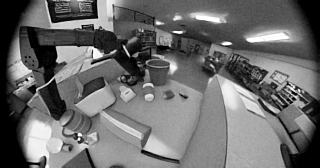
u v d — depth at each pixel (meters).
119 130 0.138
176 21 3.121
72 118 0.073
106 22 0.562
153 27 3.045
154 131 0.200
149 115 0.256
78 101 0.112
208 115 0.177
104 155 0.079
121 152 0.110
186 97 0.351
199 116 0.252
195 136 0.164
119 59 0.173
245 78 2.831
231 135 0.057
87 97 0.142
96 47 0.104
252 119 0.066
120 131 0.137
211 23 2.033
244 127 0.059
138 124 0.186
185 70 2.923
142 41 2.690
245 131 0.052
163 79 0.400
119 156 0.096
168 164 0.101
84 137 0.071
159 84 0.417
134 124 0.175
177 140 0.174
